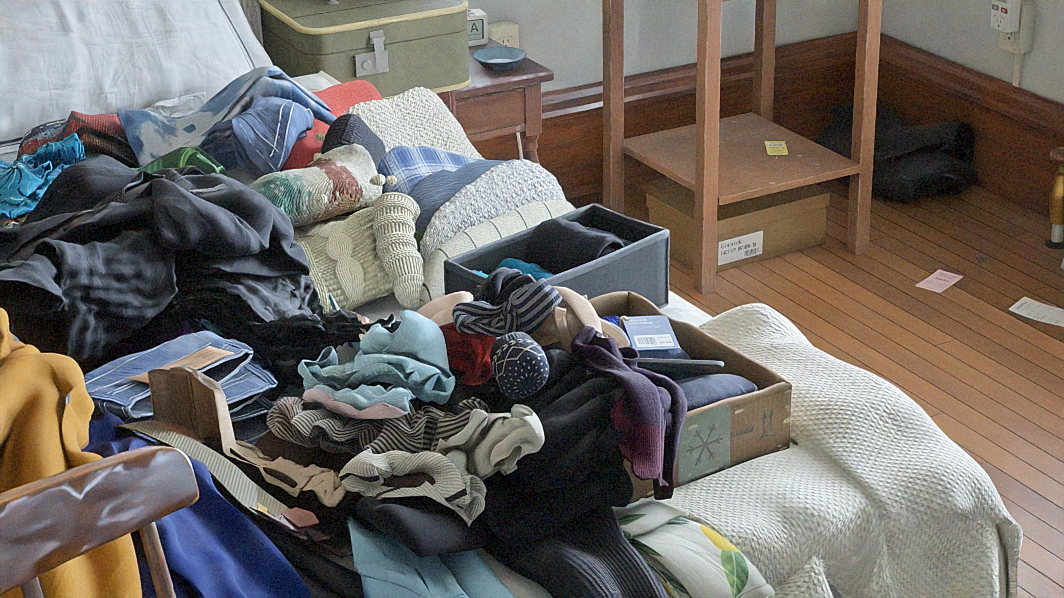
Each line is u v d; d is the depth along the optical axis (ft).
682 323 7.921
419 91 10.516
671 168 14.114
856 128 14.067
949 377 12.590
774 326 8.166
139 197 7.950
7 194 9.424
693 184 13.834
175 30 11.204
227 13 11.652
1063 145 14.717
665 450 7.050
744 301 13.720
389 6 12.714
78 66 10.890
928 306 13.584
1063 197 14.278
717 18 13.043
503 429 6.807
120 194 8.484
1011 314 13.436
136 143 10.325
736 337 8.132
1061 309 13.487
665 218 14.396
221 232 7.853
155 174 8.691
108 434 6.660
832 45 16.391
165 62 11.139
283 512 6.587
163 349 7.545
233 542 6.224
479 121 13.184
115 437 6.688
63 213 8.754
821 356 7.926
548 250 8.576
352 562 6.895
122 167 9.024
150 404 7.137
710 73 13.176
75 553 4.667
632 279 8.571
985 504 7.353
